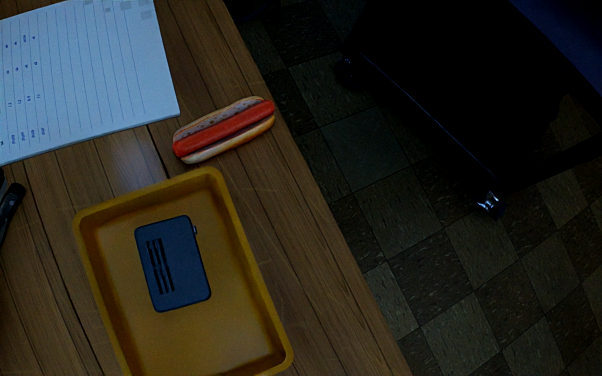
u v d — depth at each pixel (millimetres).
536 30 803
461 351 1308
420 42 1324
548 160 1040
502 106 1337
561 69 824
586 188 1595
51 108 484
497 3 819
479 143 1277
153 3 547
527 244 1460
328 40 1478
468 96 1313
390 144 1428
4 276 433
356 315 515
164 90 522
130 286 462
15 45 491
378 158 1406
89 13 524
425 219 1390
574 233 1525
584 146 918
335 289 517
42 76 490
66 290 448
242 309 484
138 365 438
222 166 523
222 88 548
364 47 1270
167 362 451
